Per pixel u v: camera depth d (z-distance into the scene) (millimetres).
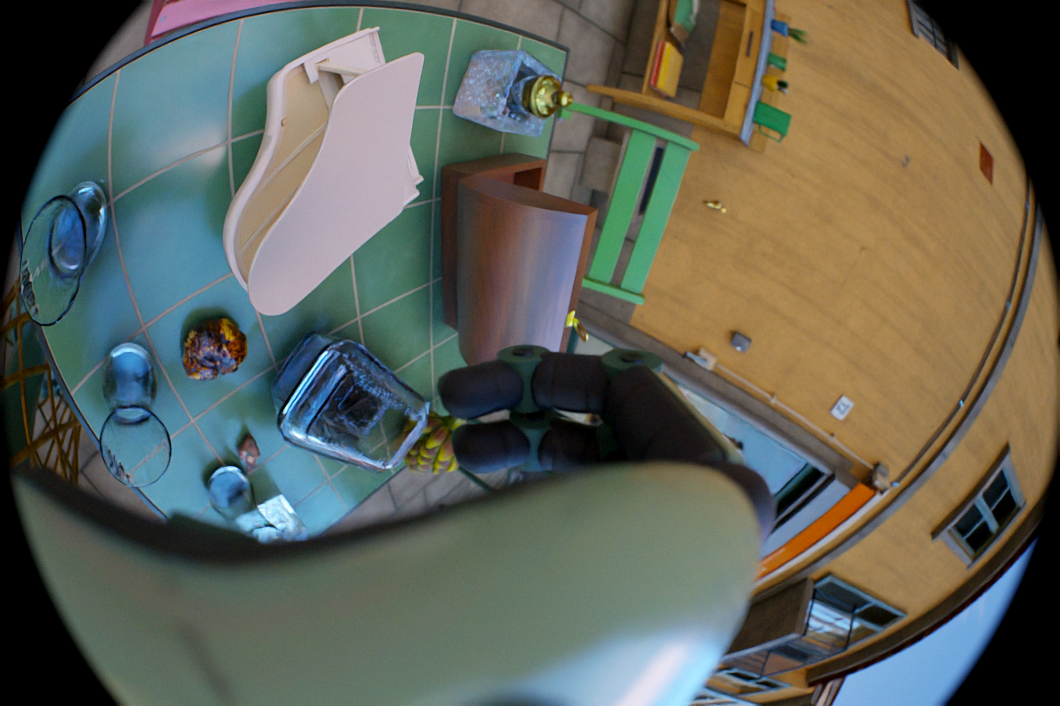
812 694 2361
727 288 1968
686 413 51
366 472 451
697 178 1745
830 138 1097
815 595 2390
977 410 793
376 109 106
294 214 117
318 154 102
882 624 1733
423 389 479
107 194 58
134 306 115
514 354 81
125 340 114
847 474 1806
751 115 1092
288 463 315
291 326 257
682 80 1425
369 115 106
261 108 134
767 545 2356
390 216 200
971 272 664
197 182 125
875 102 729
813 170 1276
